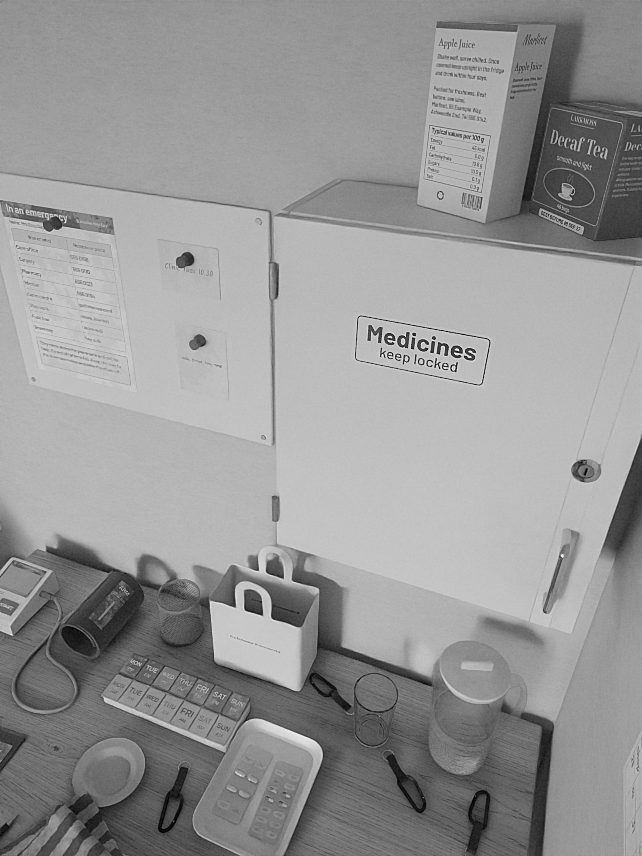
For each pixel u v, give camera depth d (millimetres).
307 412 784
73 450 1282
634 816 529
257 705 1153
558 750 1045
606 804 667
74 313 1088
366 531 844
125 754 1065
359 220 661
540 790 1140
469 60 615
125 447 1220
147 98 862
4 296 1143
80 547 1439
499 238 622
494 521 760
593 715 833
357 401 749
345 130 787
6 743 1082
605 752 722
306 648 1156
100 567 1449
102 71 868
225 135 847
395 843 972
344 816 1002
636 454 852
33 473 1369
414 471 768
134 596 1275
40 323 1129
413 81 734
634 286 579
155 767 1057
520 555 770
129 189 941
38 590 1301
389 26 716
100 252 1005
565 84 682
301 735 1090
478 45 604
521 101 617
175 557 1330
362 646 1247
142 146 899
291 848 962
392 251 645
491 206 656
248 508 1177
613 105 639
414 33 711
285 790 1027
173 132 872
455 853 964
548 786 1063
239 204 887
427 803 1022
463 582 824
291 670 1151
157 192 926
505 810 1017
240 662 1194
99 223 979
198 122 852
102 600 1229
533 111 636
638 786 537
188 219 919
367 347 709
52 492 1377
